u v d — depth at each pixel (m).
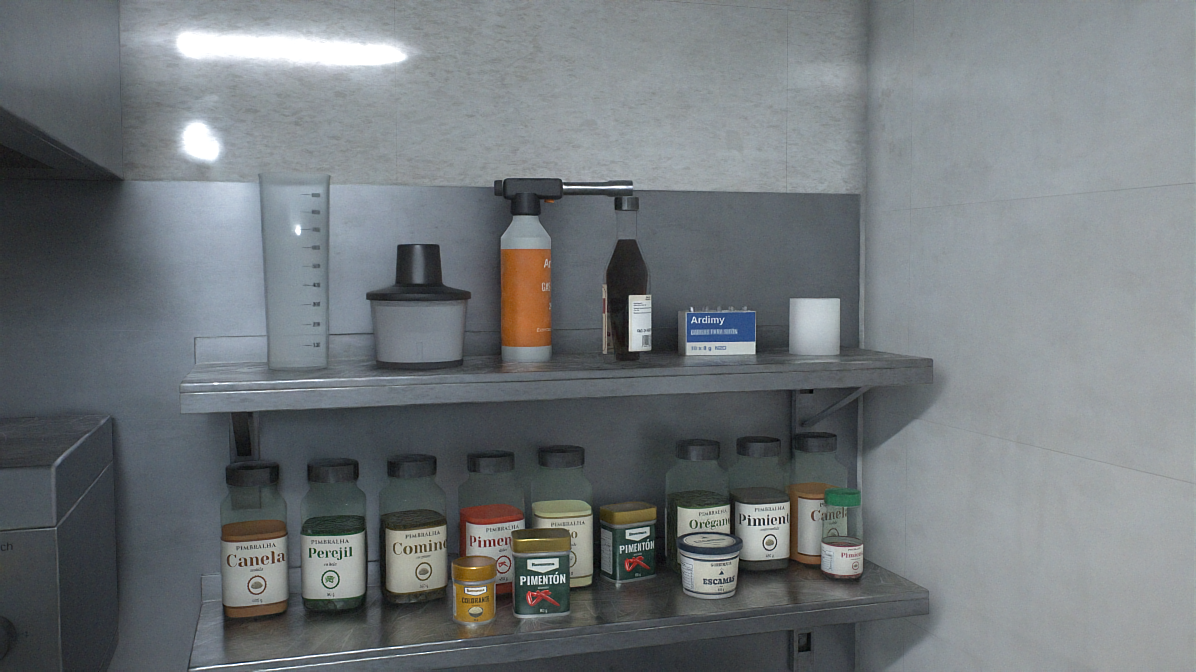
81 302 1.362
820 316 1.491
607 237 1.563
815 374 1.384
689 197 1.596
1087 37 1.222
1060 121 1.267
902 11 1.577
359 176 1.456
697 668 1.647
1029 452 1.331
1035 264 1.313
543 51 1.520
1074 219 1.248
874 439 1.676
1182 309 1.102
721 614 1.365
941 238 1.497
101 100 1.196
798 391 1.653
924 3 1.524
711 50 1.595
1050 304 1.290
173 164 1.386
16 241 1.336
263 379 1.193
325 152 1.441
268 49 1.412
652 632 1.339
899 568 1.616
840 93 1.662
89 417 1.319
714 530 1.512
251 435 1.419
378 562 1.481
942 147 1.490
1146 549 1.155
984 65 1.399
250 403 1.181
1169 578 1.126
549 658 1.575
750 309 1.637
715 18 1.594
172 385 1.400
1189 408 1.097
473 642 1.272
